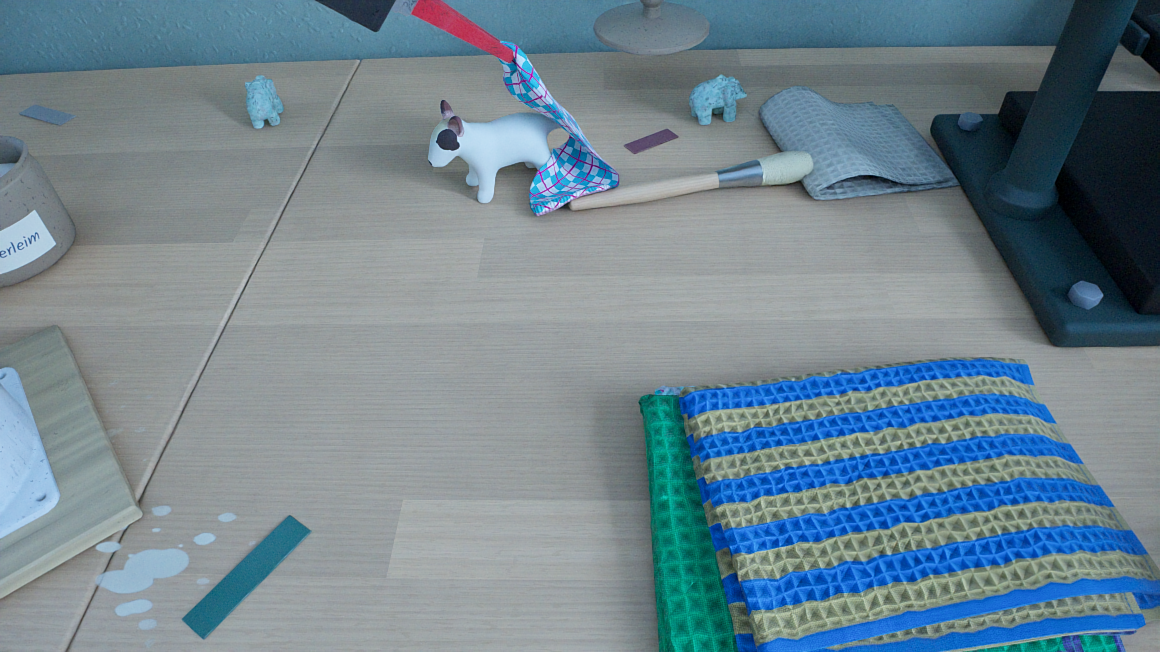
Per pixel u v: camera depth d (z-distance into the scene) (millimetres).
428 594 363
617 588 362
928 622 317
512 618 353
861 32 779
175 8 777
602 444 423
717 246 543
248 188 620
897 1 754
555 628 349
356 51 809
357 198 603
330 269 541
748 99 692
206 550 384
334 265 544
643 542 379
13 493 391
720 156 626
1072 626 316
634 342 478
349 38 798
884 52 751
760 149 631
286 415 446
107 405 457
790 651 311
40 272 547
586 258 539
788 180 580
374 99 720
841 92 696
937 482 363
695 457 388
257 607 361
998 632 316
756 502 360
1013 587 324
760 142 639
